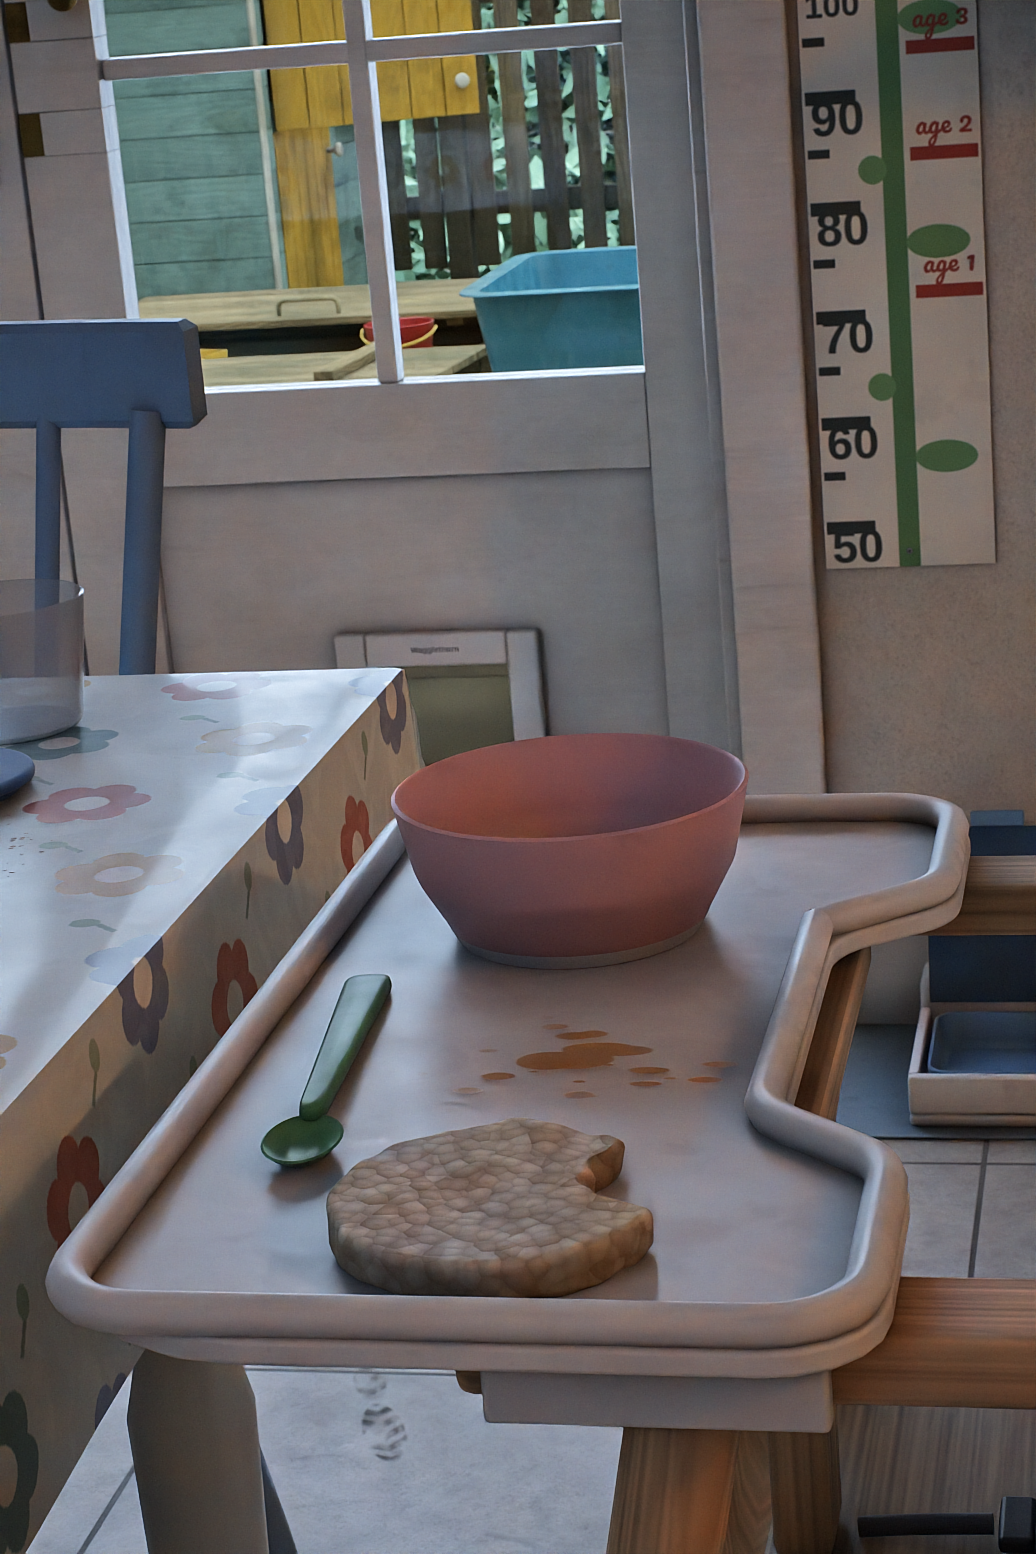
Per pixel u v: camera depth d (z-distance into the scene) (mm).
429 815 1034
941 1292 755
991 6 2608
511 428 3048
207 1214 817
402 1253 754
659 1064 895
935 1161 2573
